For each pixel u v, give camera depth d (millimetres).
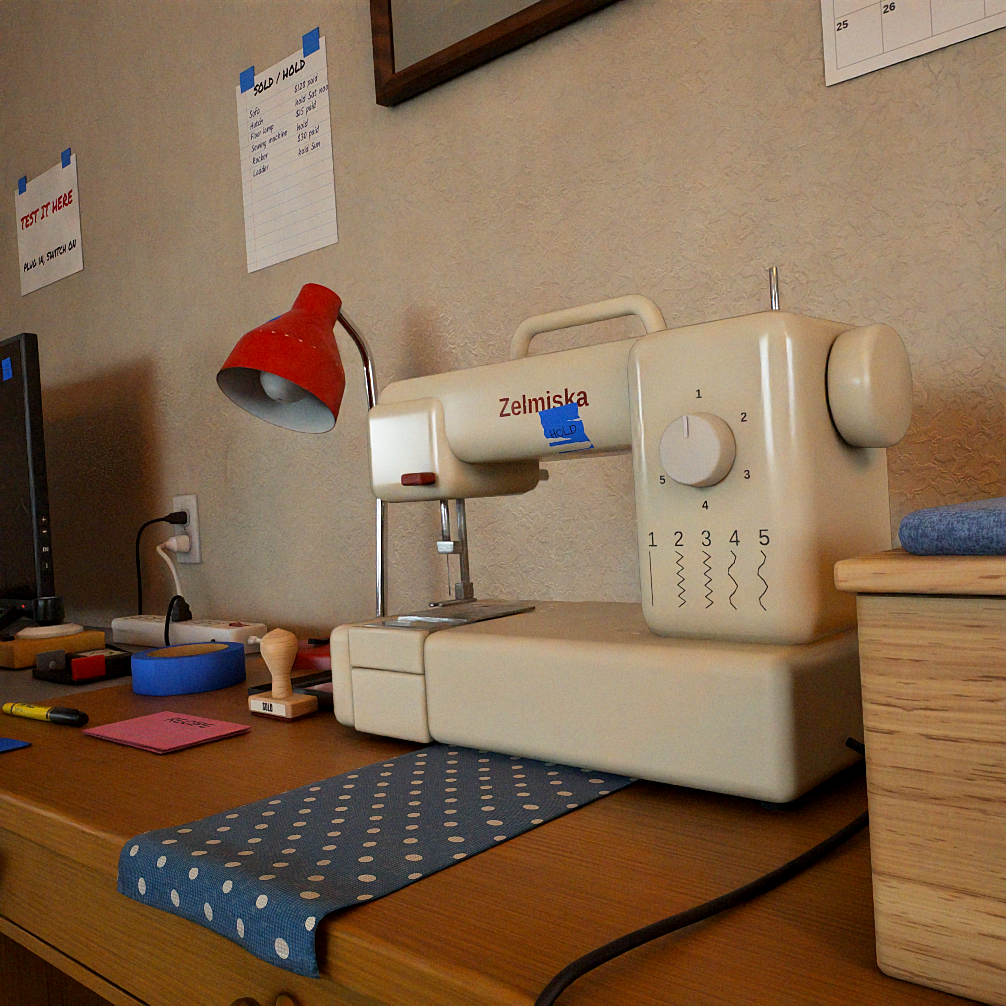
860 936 376
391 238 1264
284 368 1014
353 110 1301
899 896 339
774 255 913
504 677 629
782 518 530
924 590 320
